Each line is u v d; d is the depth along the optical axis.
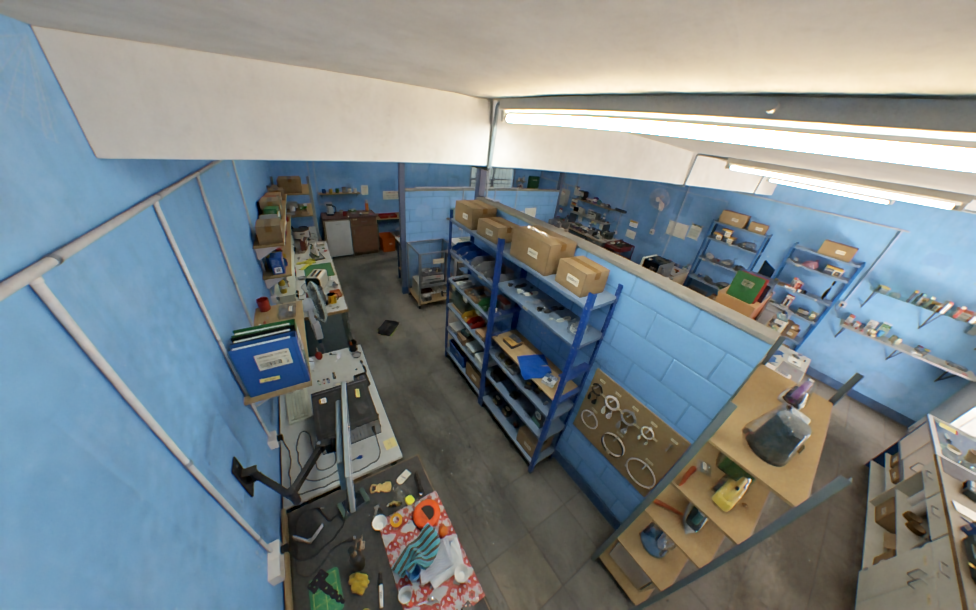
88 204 0.590
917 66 0.266
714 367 1.381
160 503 0.607
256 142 0.806
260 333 1.323
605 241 6.622
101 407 0.518
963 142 0.479
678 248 5.748
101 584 0.423
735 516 1.217
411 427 2.822
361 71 0.801
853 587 1.915
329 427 1.693
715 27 0.282
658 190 5.612
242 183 2.327
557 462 2.672
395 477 1.666
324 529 1.376
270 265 2.573
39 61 0.513
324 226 5.577
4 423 0.352
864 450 3.069
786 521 0.955
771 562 2.038
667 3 0.255
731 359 1.308
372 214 6.052
